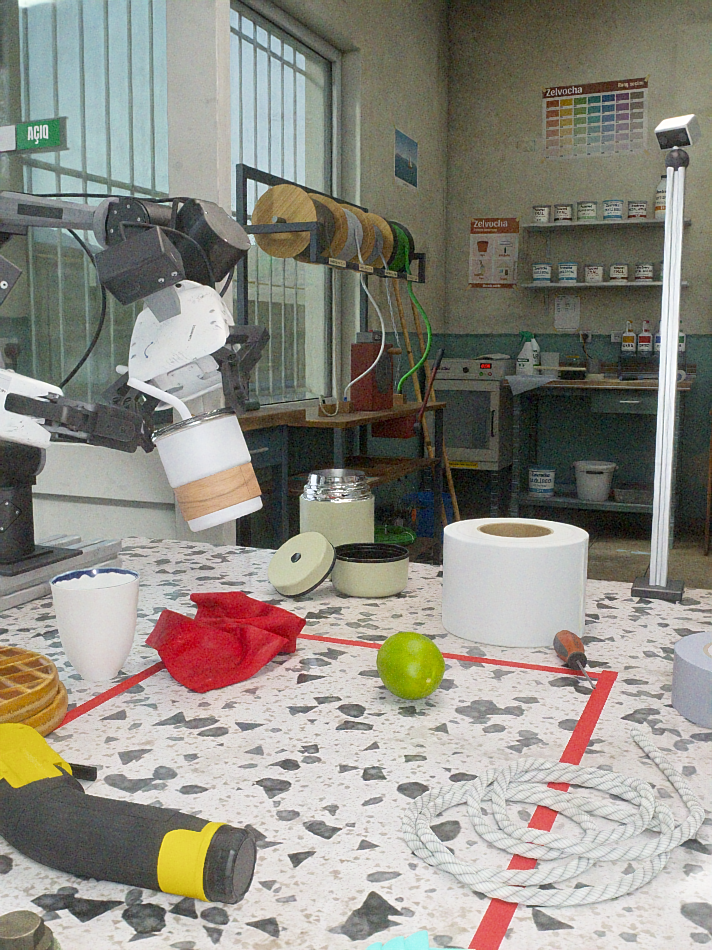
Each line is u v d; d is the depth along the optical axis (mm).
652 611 1068
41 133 1696
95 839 495
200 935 476
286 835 576
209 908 499
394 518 5136
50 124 1686
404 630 997
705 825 586
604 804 598
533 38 5379
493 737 723
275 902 505
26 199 1020
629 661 898
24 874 529
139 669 873
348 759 684
